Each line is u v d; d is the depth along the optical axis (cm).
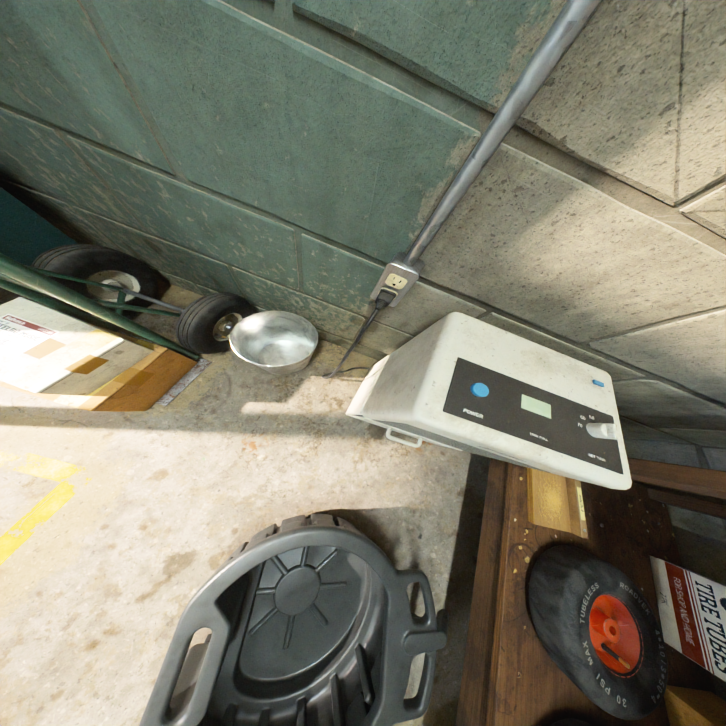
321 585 50.5
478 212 24.1
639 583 49.8
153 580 44.8
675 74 13.5
